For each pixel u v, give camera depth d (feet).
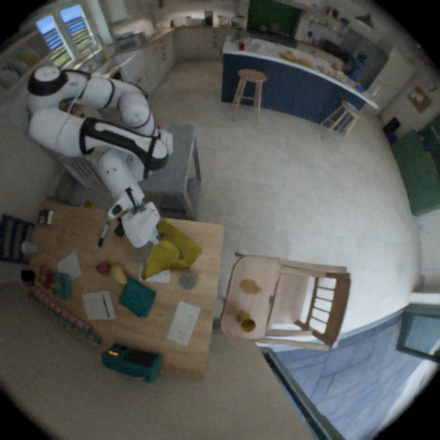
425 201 3.617
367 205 5.024
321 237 4.696
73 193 4.307
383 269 4.218
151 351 1.773
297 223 4.834
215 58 7.775
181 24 5.596
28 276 1.778
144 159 1.169
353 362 3.137
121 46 3.565
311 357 3.527
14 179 2.108
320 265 1.962
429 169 2.981
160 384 1.437
